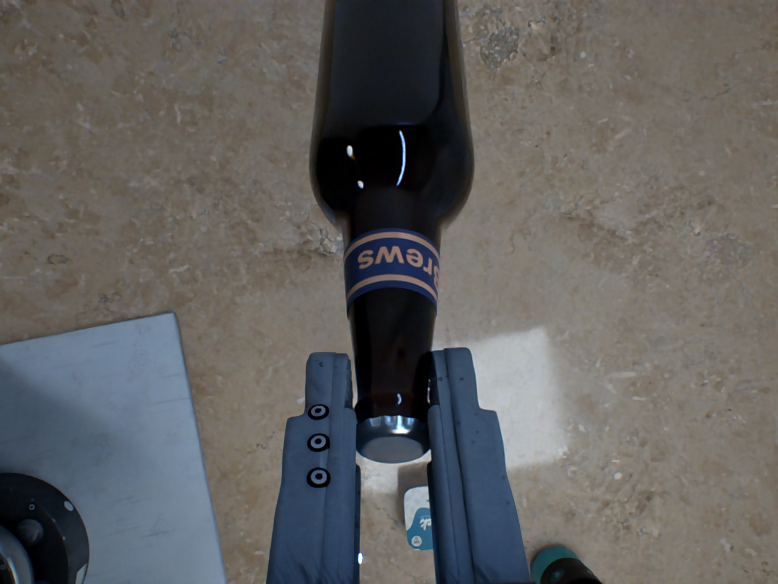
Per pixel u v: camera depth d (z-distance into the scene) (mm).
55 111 698
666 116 735
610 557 728
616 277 730
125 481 688
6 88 696
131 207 702
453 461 150
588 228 729
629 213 732
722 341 737
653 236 733
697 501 734
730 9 740
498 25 725
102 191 700
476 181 723
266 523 707
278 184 711
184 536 691
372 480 714
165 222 704
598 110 731
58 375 685
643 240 732
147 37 704
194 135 706
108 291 700
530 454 724
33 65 697
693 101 737
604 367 729
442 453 152
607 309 730
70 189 698
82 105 700
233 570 705
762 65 741
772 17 742
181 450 691
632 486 730
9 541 596
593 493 727
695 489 734
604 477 728
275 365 709
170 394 691
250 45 710
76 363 686
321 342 712
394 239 194
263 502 707
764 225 740
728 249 738
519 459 723
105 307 700
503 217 724
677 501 732
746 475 737
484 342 722
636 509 730
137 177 702
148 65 704
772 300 740
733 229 738
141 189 702
